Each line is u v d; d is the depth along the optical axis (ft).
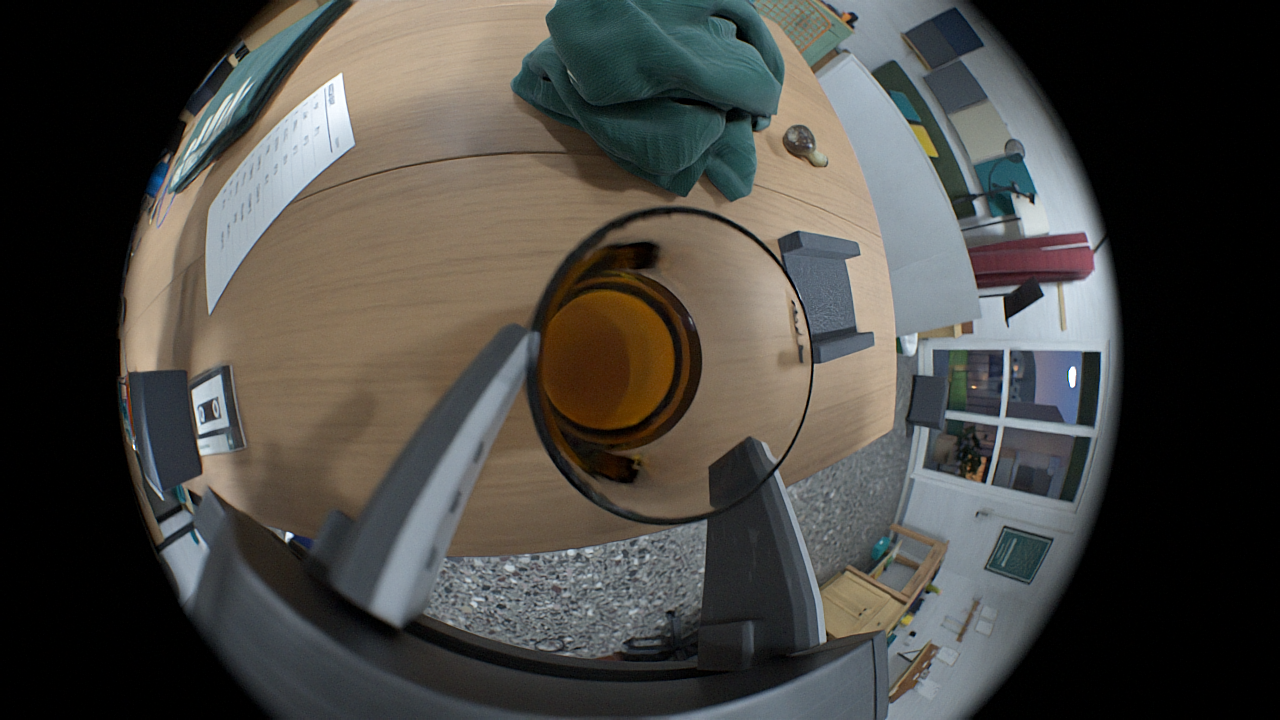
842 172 0.768
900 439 5.380
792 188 0.671
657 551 3.384
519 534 0.485
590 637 3.151
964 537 3.189
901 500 5.877
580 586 3.108
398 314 0.427
